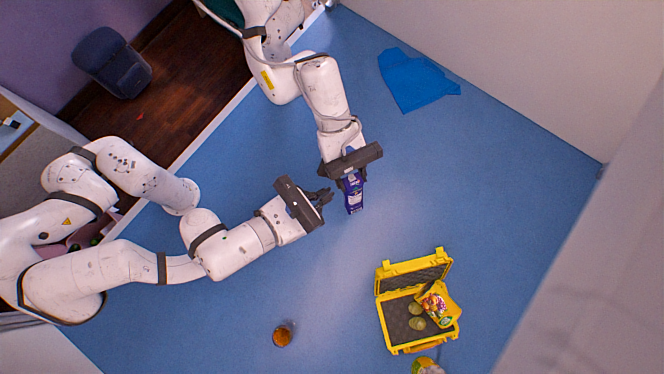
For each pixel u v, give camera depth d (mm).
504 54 1017
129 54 1936
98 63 1808
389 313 940
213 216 659
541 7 837
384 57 1218
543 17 854
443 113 1174
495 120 1166
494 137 1150
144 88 2155
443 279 1026
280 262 1040
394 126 1161
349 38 1256
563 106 1035
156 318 998
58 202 698
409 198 1093
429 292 880
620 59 819
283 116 1171
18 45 1642
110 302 1010
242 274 1031
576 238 60
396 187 1103
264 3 624
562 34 858
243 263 630
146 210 1084
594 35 812
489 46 1027
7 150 1388
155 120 2095
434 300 876
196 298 1012
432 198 1093
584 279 51
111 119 2097
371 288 1019
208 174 1116
